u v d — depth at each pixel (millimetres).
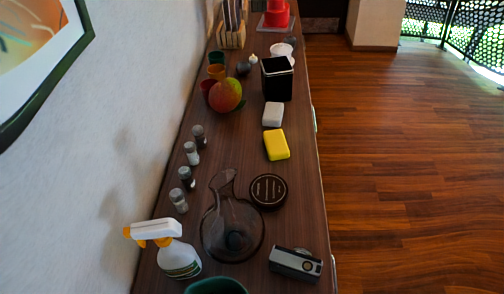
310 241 689
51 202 390
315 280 596
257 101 1066
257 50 1322
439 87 2527
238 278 637
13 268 329
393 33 2805
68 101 442
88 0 466
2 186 310
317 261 591
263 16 1545
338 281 1444
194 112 1038
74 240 441
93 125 520
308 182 806
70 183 447
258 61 1257
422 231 1592
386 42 2887
